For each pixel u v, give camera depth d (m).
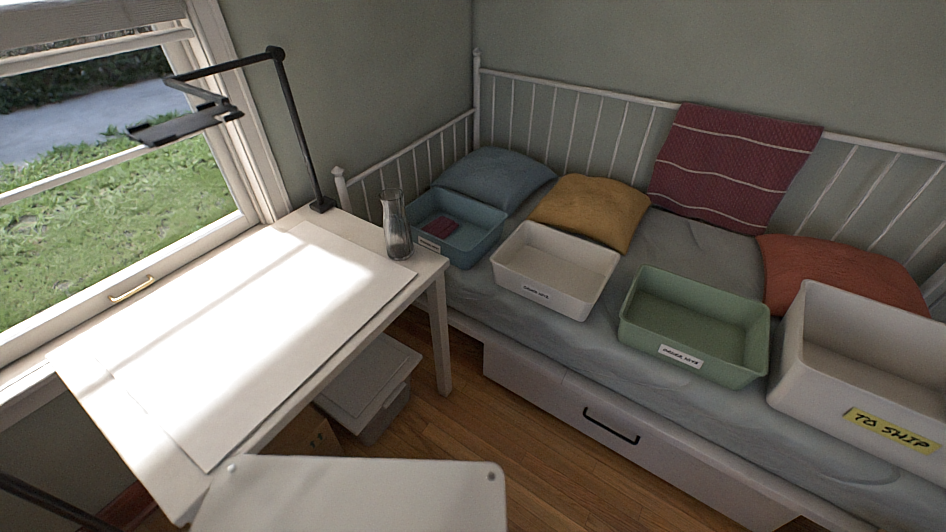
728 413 1.041
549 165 2.054
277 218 1.331
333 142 1.431
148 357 0.894
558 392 1.409
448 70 1.838
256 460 0.597
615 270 1.421
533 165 1.807
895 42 1.158
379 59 1.472
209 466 0.715
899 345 1.043
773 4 1.258
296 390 0.833
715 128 1.456
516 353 1.382
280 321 0.970
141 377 0.855
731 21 1.338
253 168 1.208
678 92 1.542
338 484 0.571
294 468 0.588
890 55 1.178
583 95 1.756
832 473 0.946
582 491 1.345
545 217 1.595
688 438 1.152
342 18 1.283
